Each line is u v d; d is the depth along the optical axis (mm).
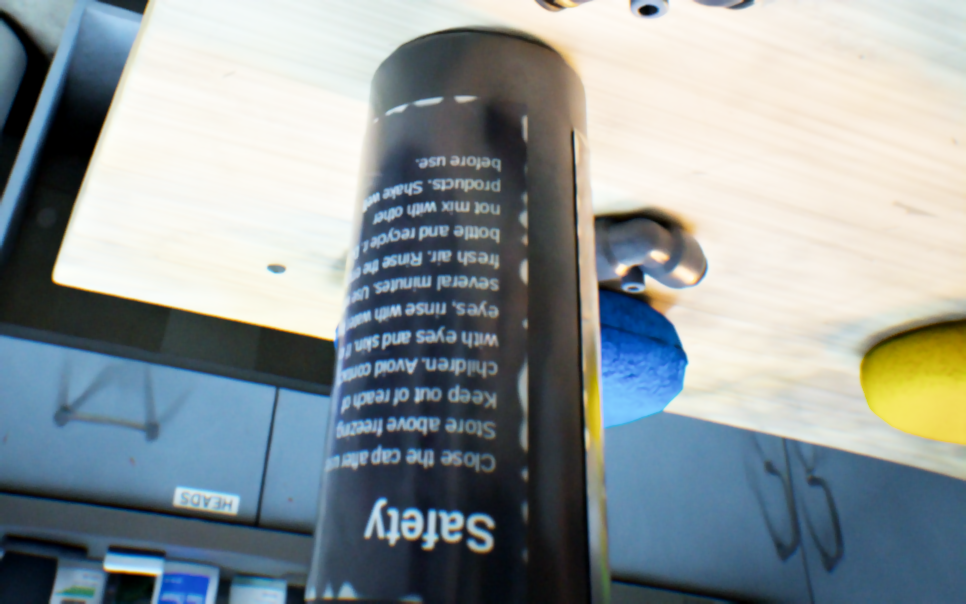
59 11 1852
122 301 2007
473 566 144
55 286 1968
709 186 261
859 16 193
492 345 164
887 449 483
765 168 250
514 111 193
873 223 271
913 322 333
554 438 160
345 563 152
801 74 212
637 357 312
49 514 1205
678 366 321
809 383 404
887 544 1707
